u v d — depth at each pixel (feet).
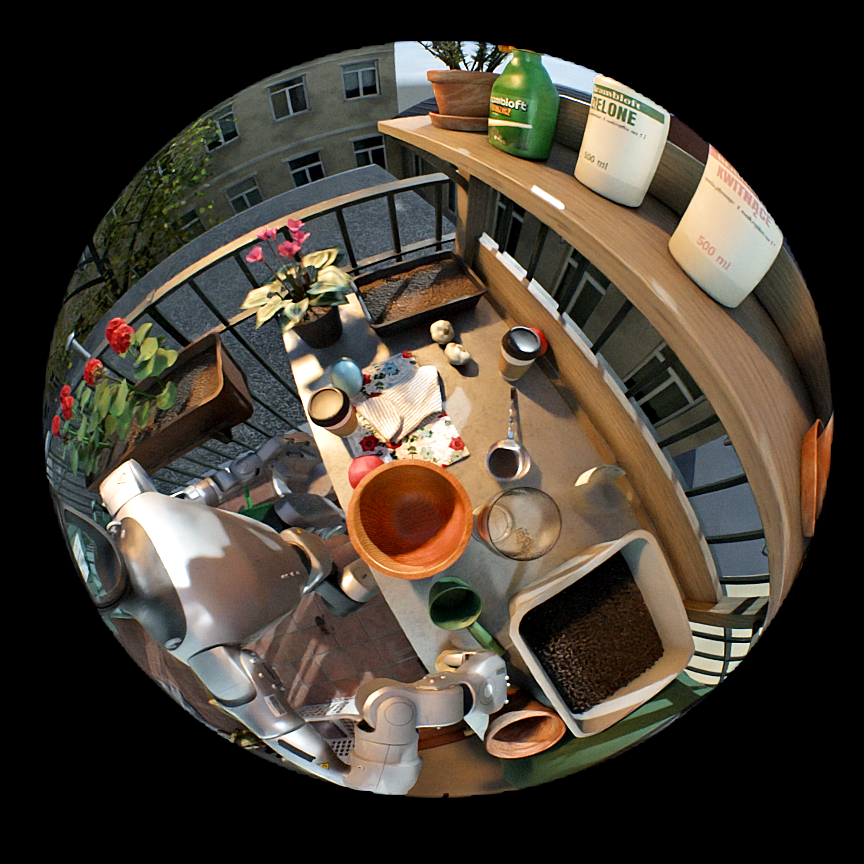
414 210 6.790
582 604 1.147
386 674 3.212
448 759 1.962
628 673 0.916
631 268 0.454
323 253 1.513
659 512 1.325
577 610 1.119
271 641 3.318
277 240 6.529
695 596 1.105
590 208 0.539
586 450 1.593
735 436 0.370
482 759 1.797
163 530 0.673
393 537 1.367
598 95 0.283
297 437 2.050
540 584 1.203
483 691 0.728
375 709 0.525
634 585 1.159
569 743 0.717
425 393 1.667
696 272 0.427
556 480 1.533
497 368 1.795
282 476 1.892
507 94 0.453
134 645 2.415
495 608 1.288
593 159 0.493
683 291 0.438
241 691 0.464
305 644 3.348
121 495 0.658
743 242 0.268
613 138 0.388
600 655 1.021
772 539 0.280
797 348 0.368
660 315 0.445
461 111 0.715
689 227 0.383
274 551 1.212
